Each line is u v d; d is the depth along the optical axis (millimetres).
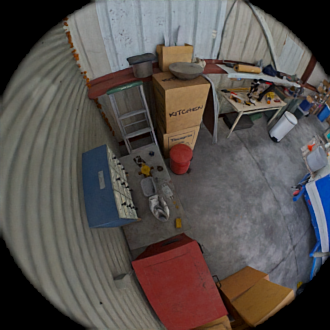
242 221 1568
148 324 384
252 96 1632
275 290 492
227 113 2490
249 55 1237
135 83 1038
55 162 440
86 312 172
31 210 226
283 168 1937
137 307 459
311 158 1048
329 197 686
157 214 881
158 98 1181
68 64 610
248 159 2021
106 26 585
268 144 2187
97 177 574
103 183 560
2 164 139
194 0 488
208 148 2111
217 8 574
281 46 967
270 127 2425
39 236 211
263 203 1666
